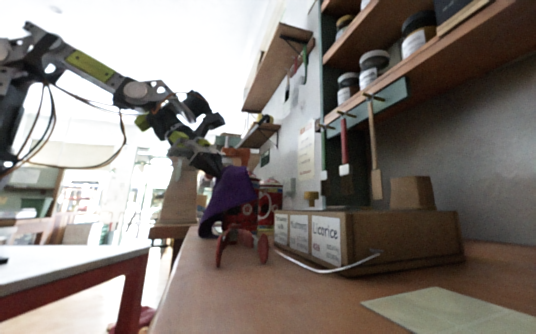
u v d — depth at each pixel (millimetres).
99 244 5477
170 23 3036
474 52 388
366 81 583
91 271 434
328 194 598
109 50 3551
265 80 1767
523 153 395
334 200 680
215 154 568
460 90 506
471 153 472
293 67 1521
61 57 504
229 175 502
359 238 208
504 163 418
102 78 519
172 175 936
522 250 324
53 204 2652
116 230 5869
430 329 112
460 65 423
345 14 854
